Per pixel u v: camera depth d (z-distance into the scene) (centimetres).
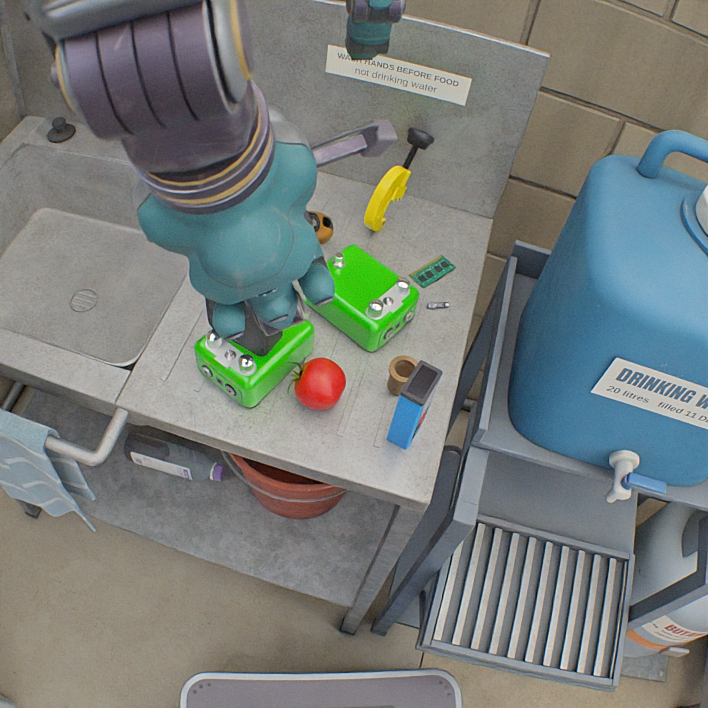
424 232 94.4
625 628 93.7
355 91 85.4
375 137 42.1
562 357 70.0
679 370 63.0
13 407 164.9
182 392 75.5
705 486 82.7
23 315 98.0
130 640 135.8
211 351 73.1
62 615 136.3
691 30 78.3
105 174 100.2
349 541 129.2
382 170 95.9
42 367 75.1
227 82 24.7
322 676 111.8
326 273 48.2
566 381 71.7
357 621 130.3
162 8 21.4
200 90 24.3
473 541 102.1
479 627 93.1
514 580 99.0
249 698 107.8
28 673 126.8
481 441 83.1
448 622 94.4
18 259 104.4
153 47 22.5
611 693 139.2
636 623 94.9
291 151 38.9
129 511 127.0
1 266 103.2
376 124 41.4
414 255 91.5
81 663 130.8
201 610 142.2
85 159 98.3
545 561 99.9
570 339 67.7
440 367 81.4
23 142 98.7
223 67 24.0
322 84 85.7
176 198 33.8
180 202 34.7
